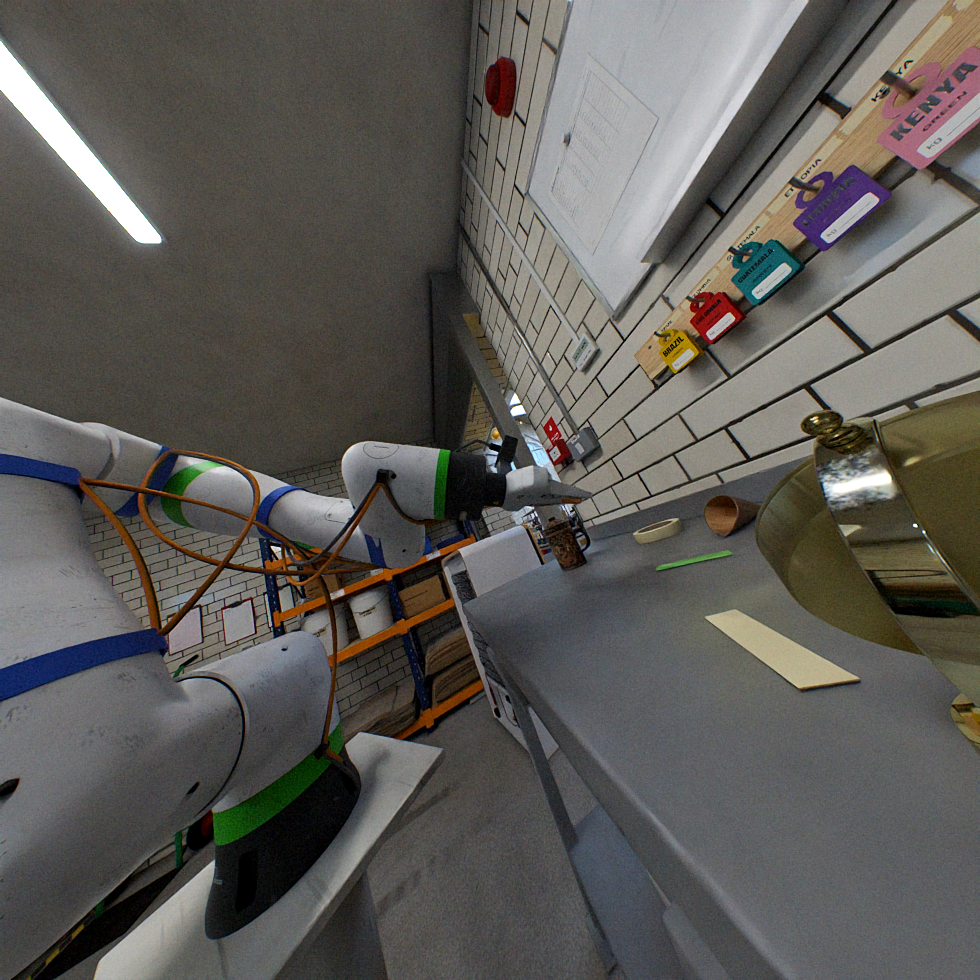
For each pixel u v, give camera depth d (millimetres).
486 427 2548
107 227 864
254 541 2250
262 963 194
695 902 82
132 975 226
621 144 518
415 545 377
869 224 316
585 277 684
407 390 2139
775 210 366
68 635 186
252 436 1932
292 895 236
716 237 443
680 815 92
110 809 157
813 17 287
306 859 256
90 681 179
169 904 285
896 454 64
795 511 81
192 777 196
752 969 67
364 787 336
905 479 62
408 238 1214
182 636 1917
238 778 236
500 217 939
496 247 1028
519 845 829
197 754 202
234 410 1675
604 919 487
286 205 975
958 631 51
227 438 1857
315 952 244
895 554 56
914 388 322
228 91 739
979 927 54
